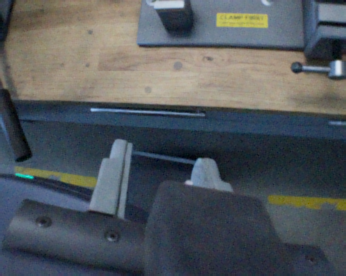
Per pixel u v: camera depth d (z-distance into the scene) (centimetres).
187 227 6.3
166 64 43.5
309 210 117.4
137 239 8.4
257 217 7.3
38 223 7.7
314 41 32.8
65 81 47.0
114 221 8.8
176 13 37.1
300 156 120.9
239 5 40.9
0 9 51.2
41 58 48.7
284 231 118.7
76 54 47.2
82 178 141.3
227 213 7.1
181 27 41.4
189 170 105.8
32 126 151.3
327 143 118.9
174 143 133.6
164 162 108.1
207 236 6.2
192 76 42.5
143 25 43.8
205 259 5.5
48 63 48.2
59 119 125.4
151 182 108.3
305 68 31.4
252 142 126.2
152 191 107.8
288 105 39.1
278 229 119.3
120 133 139.7
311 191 118.2
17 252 6.7
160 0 37.4
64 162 144.6
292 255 9.4
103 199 11.5
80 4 48.3
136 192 109.1
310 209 117.3
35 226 7.6
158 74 43.6
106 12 46.9
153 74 43.8
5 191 37.8
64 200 35.6
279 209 120.3
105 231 8.3
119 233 8.4
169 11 36.7
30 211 8.1
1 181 38.1
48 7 49.9
